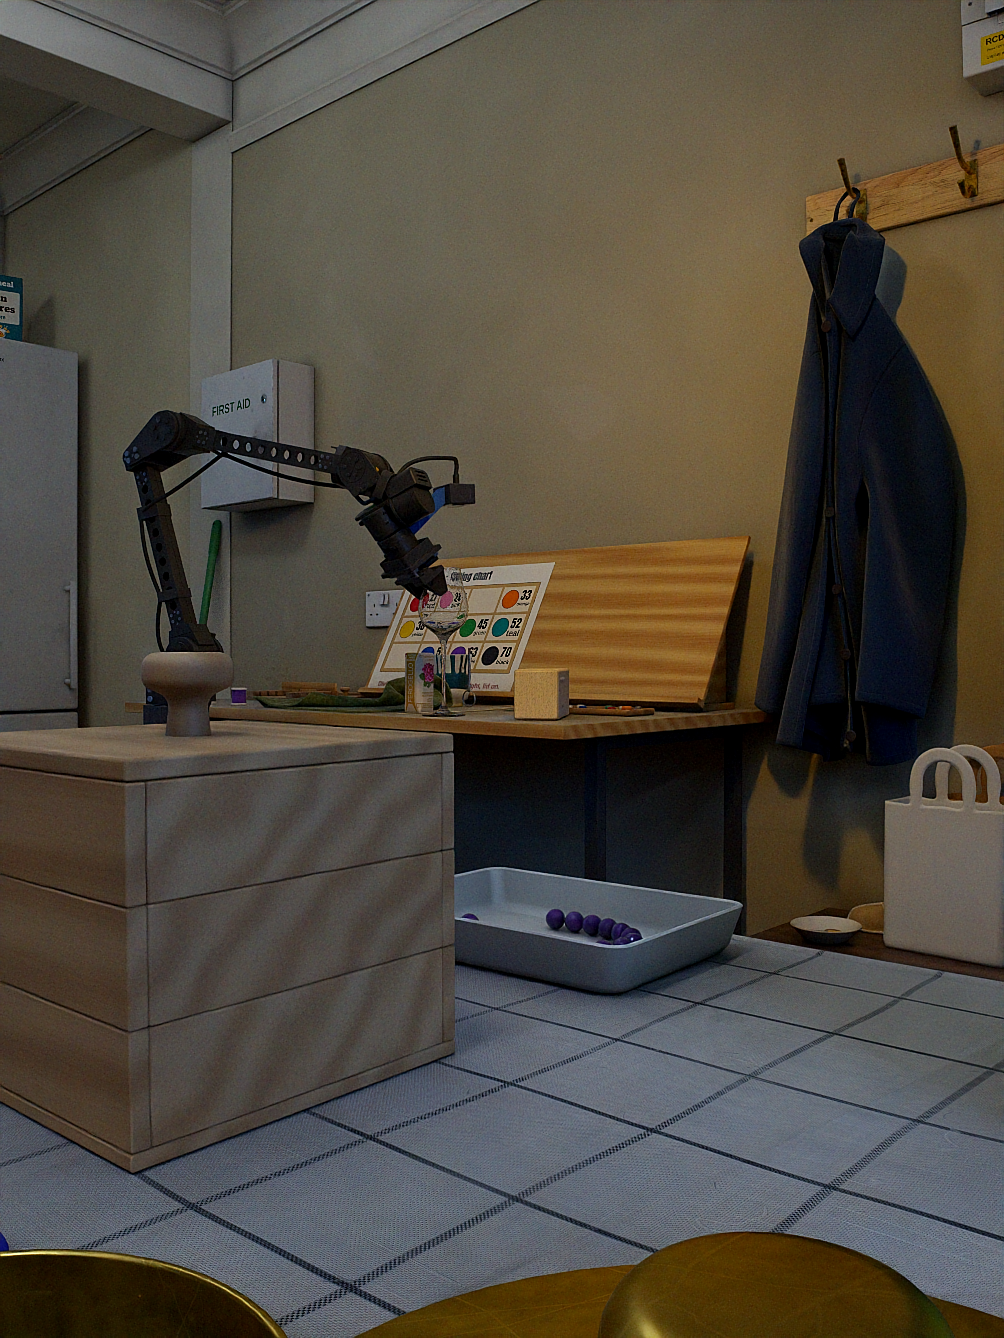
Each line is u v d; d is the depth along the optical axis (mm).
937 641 1821
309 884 275
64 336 3889
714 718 1948
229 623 3238
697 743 2217
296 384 2941
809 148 2042
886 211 1933
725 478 2169
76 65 2887
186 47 3085
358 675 2878
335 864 281
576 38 2395
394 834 296
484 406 2582
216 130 3269
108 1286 150
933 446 1829
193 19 3054
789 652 1902
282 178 3072
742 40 2129
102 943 244
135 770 239
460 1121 269
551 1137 260
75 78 2954
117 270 3652
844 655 1823
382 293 2807
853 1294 63
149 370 3523
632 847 2322
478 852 2608
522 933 381
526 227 2494
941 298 1887
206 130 3275
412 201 2733
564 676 1835
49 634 3679
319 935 277
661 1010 353
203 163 3313
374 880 291
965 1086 288
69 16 2855
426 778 305
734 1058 311
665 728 1841
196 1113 251
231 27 3109
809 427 1859
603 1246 211
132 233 3590
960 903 1645
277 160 3086
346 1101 281
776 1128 264
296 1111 272
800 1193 231
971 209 1849
